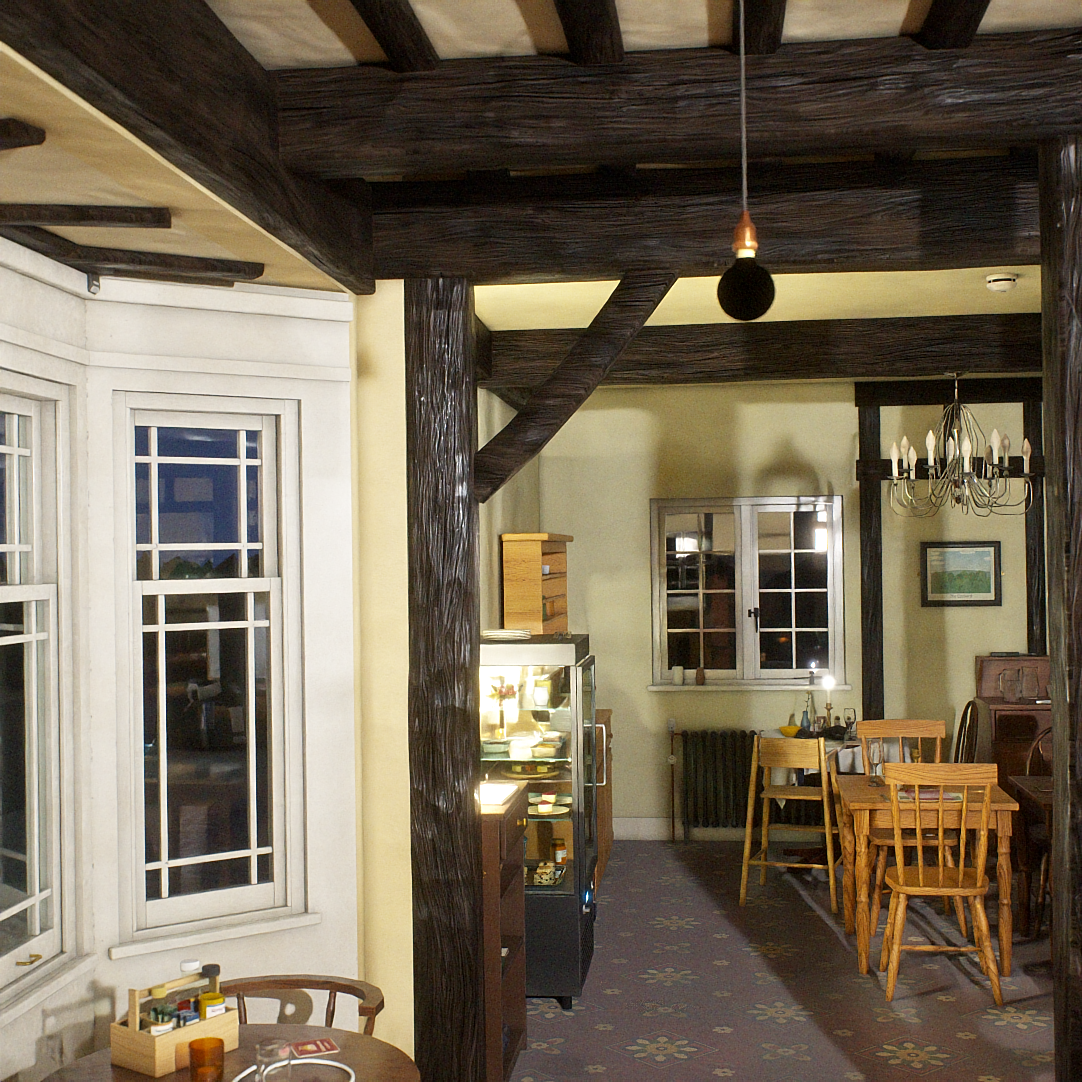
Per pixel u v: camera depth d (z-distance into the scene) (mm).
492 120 3418
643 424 9159
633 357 6635
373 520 4508
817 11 3181
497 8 3136
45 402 3862
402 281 4502
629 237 4390
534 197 4426
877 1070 5062
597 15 3088
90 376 3967
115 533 4020
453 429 4474
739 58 3359
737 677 9171
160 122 2728
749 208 4346
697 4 3130
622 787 9161
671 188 4376
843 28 3287
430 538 4480
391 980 4493
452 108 3430
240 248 3751
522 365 6696
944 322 6462
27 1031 3566
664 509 9230
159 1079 3020
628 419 9170
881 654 8970
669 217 4376
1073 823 3373
